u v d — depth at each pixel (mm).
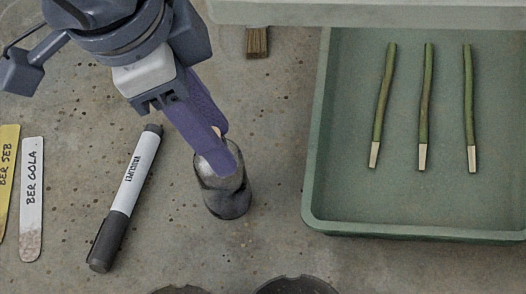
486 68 1005
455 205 940
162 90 793
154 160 1003
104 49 766
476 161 959
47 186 1002
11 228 984
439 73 1009
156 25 775
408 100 998
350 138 985
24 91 802
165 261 950
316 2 446
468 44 1013
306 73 1031
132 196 970
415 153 970
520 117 971
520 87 986
